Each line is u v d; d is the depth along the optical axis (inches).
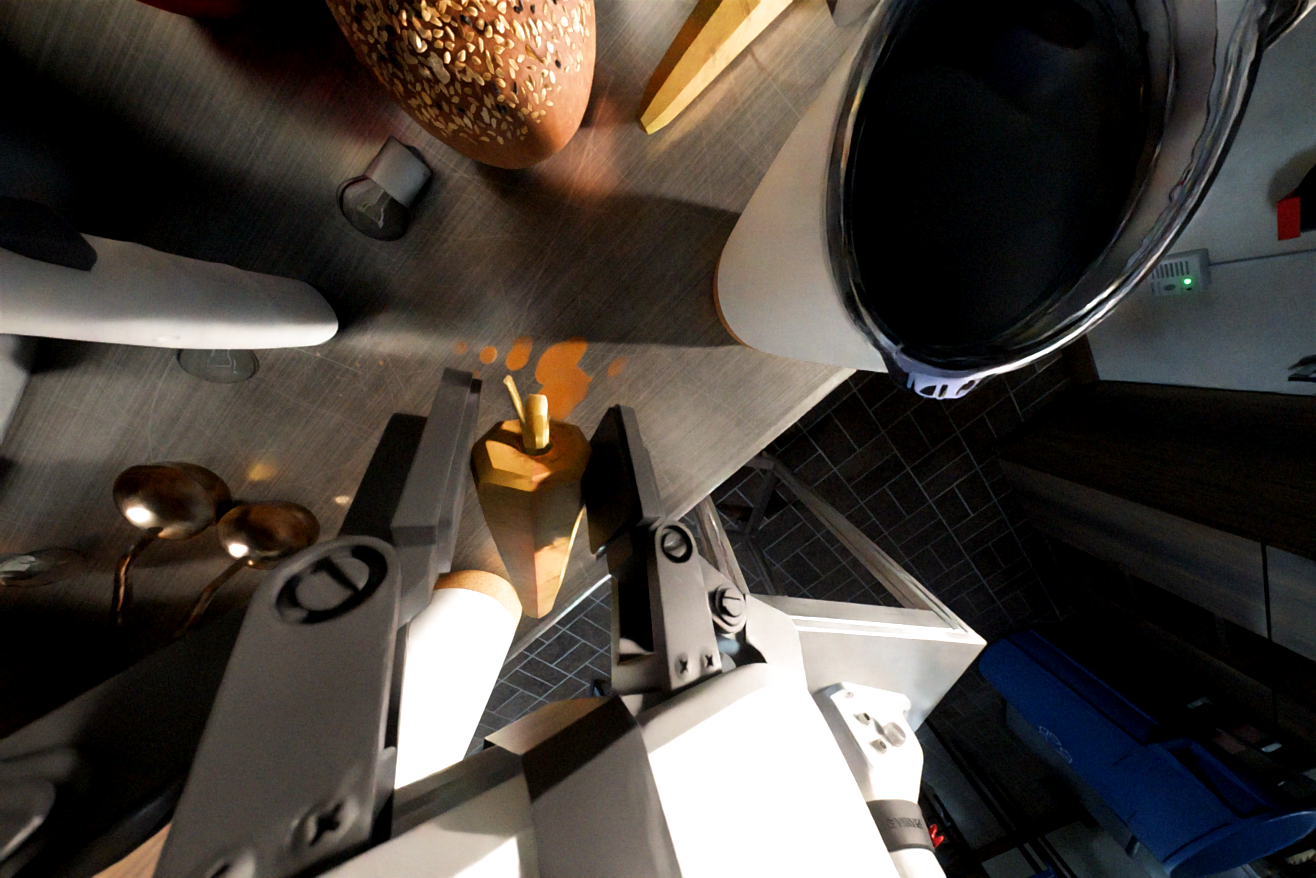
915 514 55.37
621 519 2.67
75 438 6.31
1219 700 47.84
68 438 6.30
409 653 5.88
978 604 66.54
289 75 4.76
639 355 6.81
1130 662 81.84
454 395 2.25
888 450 49.80
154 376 6.05
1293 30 20.30
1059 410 50.24
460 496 2.12
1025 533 59.95
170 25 4.47
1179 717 96.79
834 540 55.72
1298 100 21.69
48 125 4.31
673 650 2.00
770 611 3.05
